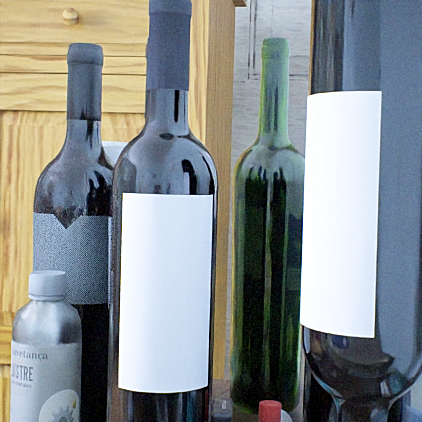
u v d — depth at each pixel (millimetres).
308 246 455
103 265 667
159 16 547
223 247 1678
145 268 530
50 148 1430
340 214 434
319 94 445
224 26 1575
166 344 531
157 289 529
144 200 528
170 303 530
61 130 1426
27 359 598
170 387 532
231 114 1733
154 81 550
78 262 659
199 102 1384
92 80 682
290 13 1857
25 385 599
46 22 1421
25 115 1443
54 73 1432
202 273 541
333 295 437
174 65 547
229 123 1704
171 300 530
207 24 1377
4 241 1449
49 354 597
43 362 596
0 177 1453
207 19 1377
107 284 671
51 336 597
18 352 602
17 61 1431
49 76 1423
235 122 1879
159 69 548
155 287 529
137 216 531
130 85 1401
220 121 1566
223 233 1670
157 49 548
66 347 604
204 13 1377
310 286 452
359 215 429
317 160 446
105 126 1417
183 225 530
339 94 433
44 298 607
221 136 1588
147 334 531
